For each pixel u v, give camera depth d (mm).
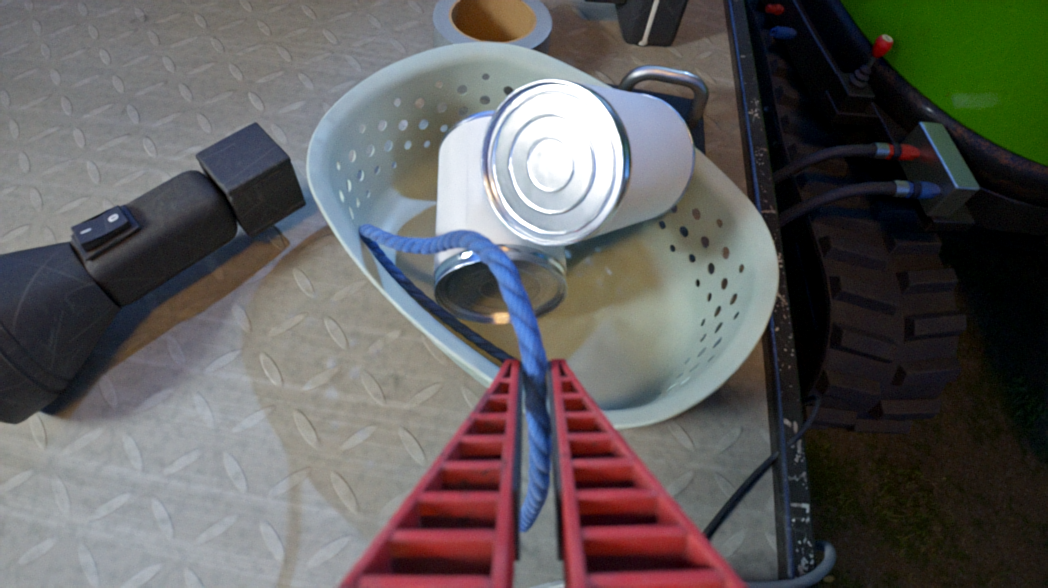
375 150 372
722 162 474
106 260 292
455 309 358
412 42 509
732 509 329
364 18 521
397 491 315
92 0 502
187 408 323
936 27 955
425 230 402
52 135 414
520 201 287
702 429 353
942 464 1400
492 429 132
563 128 266
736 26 560
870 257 1112
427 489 104
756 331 288
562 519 105
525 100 273
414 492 101
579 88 253
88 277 289
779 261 412
